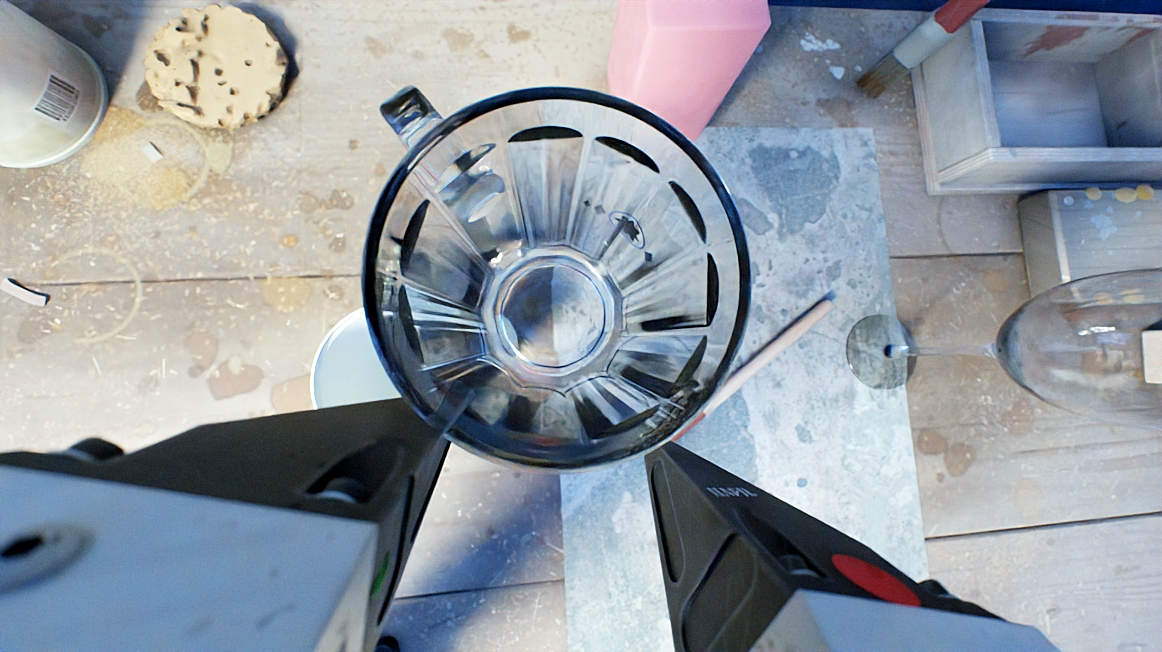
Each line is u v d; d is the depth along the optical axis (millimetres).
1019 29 344
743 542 65
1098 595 353
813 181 364
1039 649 54
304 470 51
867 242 363
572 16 357
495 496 311
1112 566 357
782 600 53
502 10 351
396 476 55
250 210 314
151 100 314
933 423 353
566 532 313
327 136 325
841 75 379
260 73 313
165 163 311
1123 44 370
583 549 313
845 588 57
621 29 286
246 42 314
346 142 326
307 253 315
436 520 305
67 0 316
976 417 358
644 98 285
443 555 303
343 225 320
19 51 260
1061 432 365
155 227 306
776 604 54
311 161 322
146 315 299
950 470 350
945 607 59
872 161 372
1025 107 381
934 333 362
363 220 321
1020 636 55
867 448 344
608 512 318
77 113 294
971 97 332
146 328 298
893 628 50
